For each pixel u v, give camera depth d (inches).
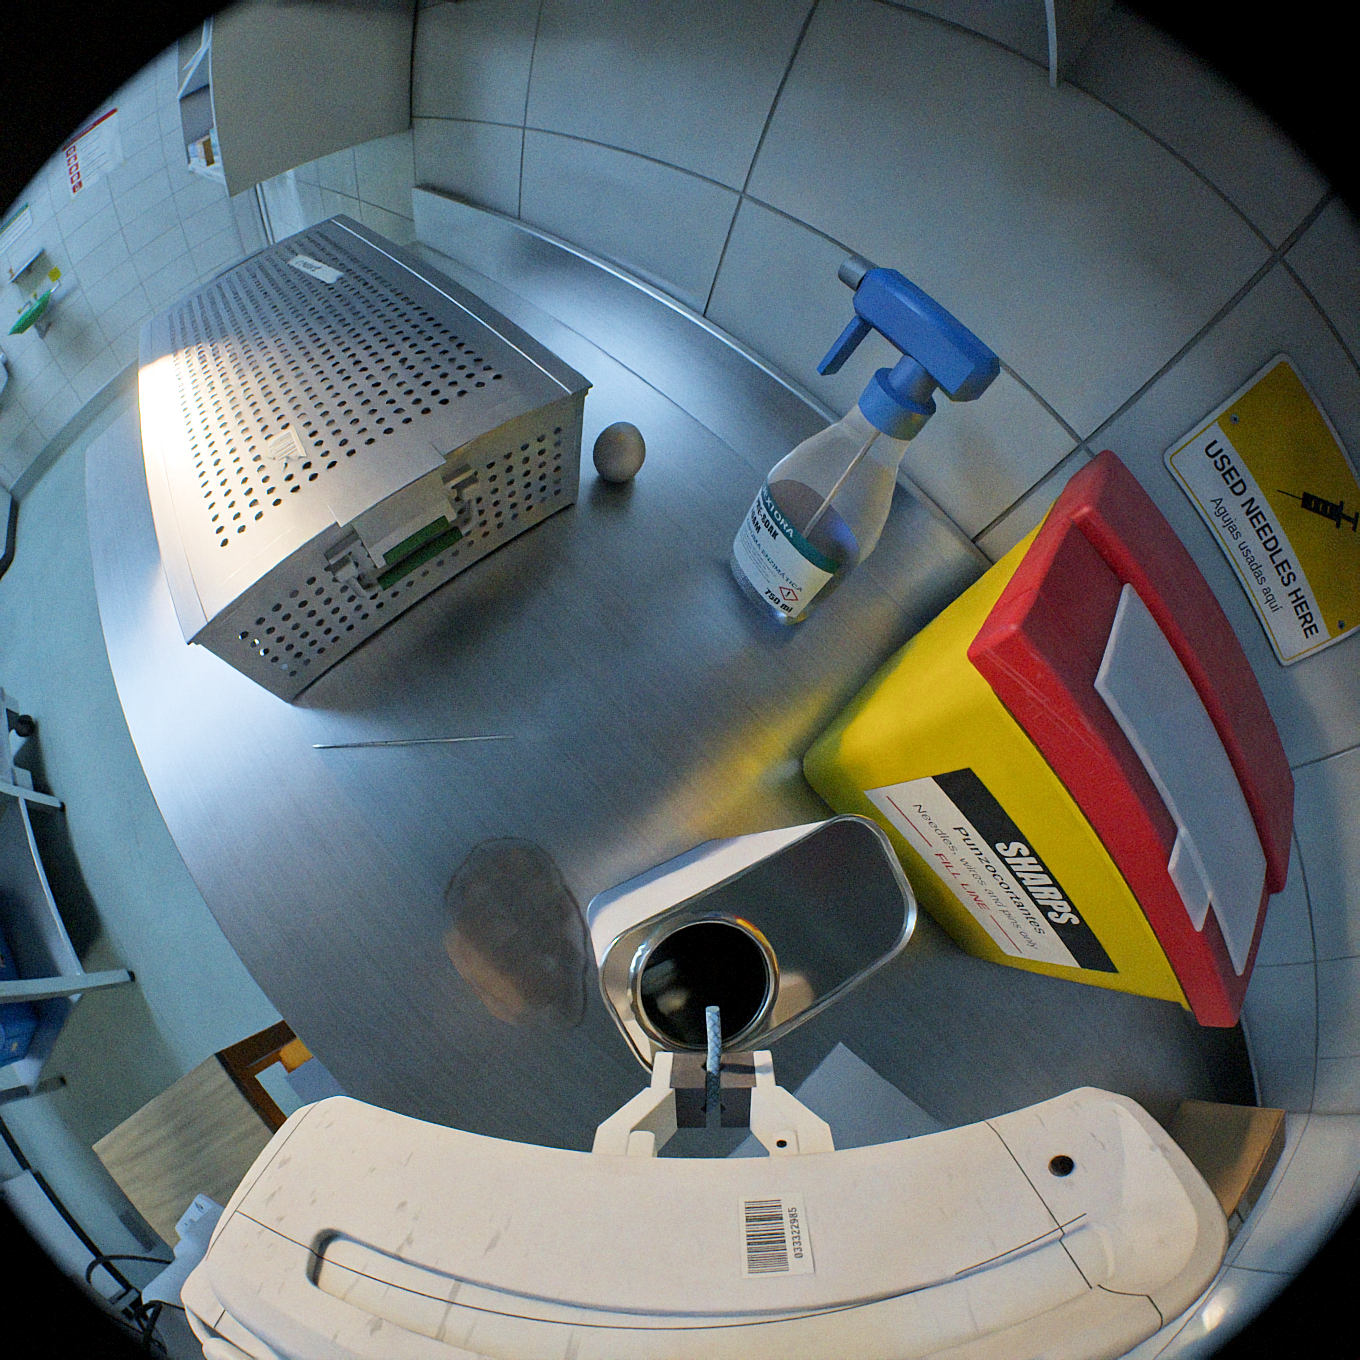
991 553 13.30
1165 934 5.64
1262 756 6.02
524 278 17.33
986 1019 13.17
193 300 9.86
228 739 11.05
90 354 33.10
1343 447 2.87
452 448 9.66
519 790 12.63
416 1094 9.61
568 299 16.86
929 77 4.01
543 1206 2.49
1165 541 6.74
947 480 12.83
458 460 10.18
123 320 35.27
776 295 12.09
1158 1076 13.65
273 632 9.47
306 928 10.28
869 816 12.44
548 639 13.96
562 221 14.21
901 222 7.98
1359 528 3.33
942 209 7.02
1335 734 5.79
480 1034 10.56
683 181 10.34
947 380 7.11
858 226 8.77
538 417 10.88
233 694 11.42
